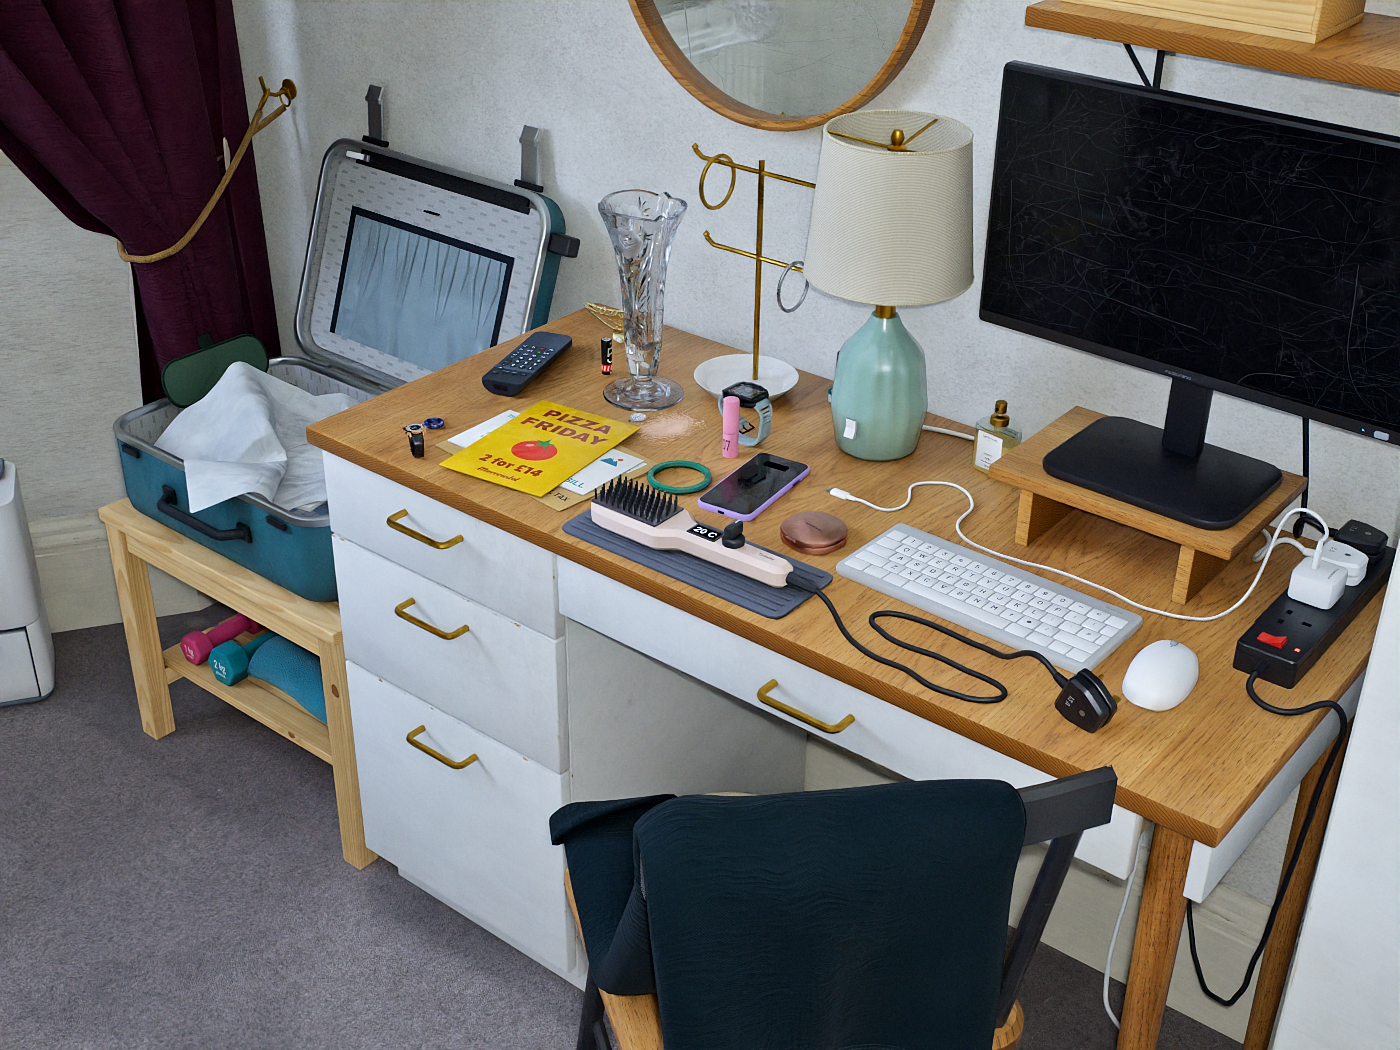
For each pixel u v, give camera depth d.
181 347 2.683
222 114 2.620
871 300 1.874
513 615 1.987
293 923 2.400
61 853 2.523
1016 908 2.395
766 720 2.409
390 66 2.586
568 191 2.447
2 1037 2.209
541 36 2.365
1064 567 1.820
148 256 2.591
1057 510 1.890
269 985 2.295
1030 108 1.760
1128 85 1.687
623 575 1.814
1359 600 1.729
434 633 2.044
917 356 1.982
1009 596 1.745
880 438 2.001
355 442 2.055
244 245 2.736
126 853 2.525
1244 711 1.594
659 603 1.813
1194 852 1.508
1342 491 1.866
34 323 2.789
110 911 2.417
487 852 2.222
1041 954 2.367
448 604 2.062
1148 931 1.578
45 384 2.843
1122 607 1.751
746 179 2.230
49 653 2.865
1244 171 1.637
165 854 2.524
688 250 2.343
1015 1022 1.653
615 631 1.878
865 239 1.850
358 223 2.648
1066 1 1.675
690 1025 1.325
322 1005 2.265
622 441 2.067
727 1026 1.332
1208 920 2.188
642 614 1.837
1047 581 1.772
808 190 2.173
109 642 3.015
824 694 1.705
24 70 2.370
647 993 1.604
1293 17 1.545
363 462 2.040
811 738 2.531
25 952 2.343
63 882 2.468
